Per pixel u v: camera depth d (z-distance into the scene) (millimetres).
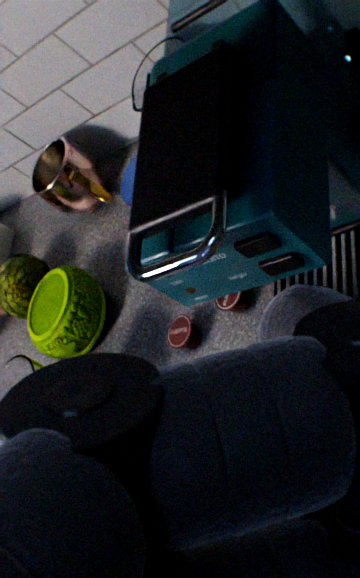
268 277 490
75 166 929
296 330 93
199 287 515
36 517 64
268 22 484
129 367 88
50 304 862
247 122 459
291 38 496
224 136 436
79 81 882
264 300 713
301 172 455
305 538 97
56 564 61
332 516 101
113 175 998
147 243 490
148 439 77
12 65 862
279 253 456
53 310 852
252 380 82
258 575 93
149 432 77
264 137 442
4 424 79
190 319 744
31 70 868
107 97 908
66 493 67
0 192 1173
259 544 97
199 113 457
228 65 461
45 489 67
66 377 88
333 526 99
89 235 988
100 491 70
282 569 94
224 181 423
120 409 78
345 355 84
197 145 447
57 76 876
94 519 67
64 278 853
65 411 79
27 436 74
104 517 69
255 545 97
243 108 467
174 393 81
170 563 84
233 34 505
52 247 1050
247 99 467
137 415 77
